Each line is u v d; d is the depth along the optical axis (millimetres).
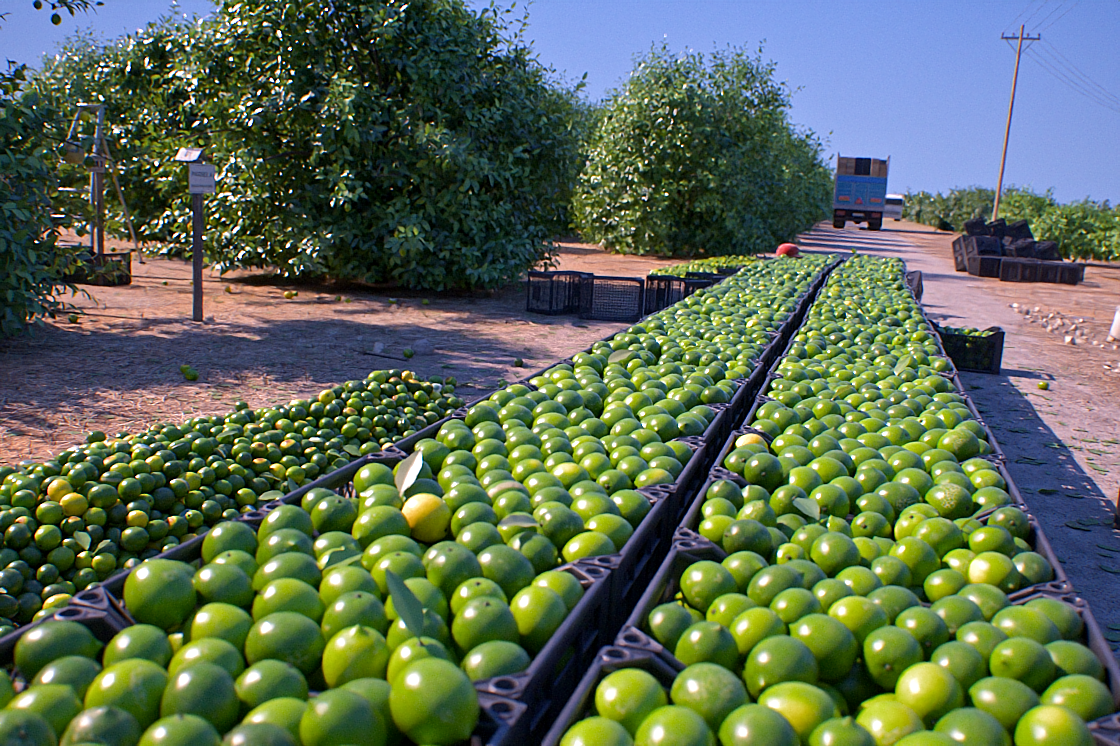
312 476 3472
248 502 3139
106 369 5338
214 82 9364
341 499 1461
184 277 10188
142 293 8683
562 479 1697
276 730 818
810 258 8847
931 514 1595
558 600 1148
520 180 9999
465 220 8969
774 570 1251
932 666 1023
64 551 2508
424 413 4540
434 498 1479
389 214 9221
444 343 6725
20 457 3640
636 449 1901
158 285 9367
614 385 2495
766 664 1043
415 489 1533
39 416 4242
